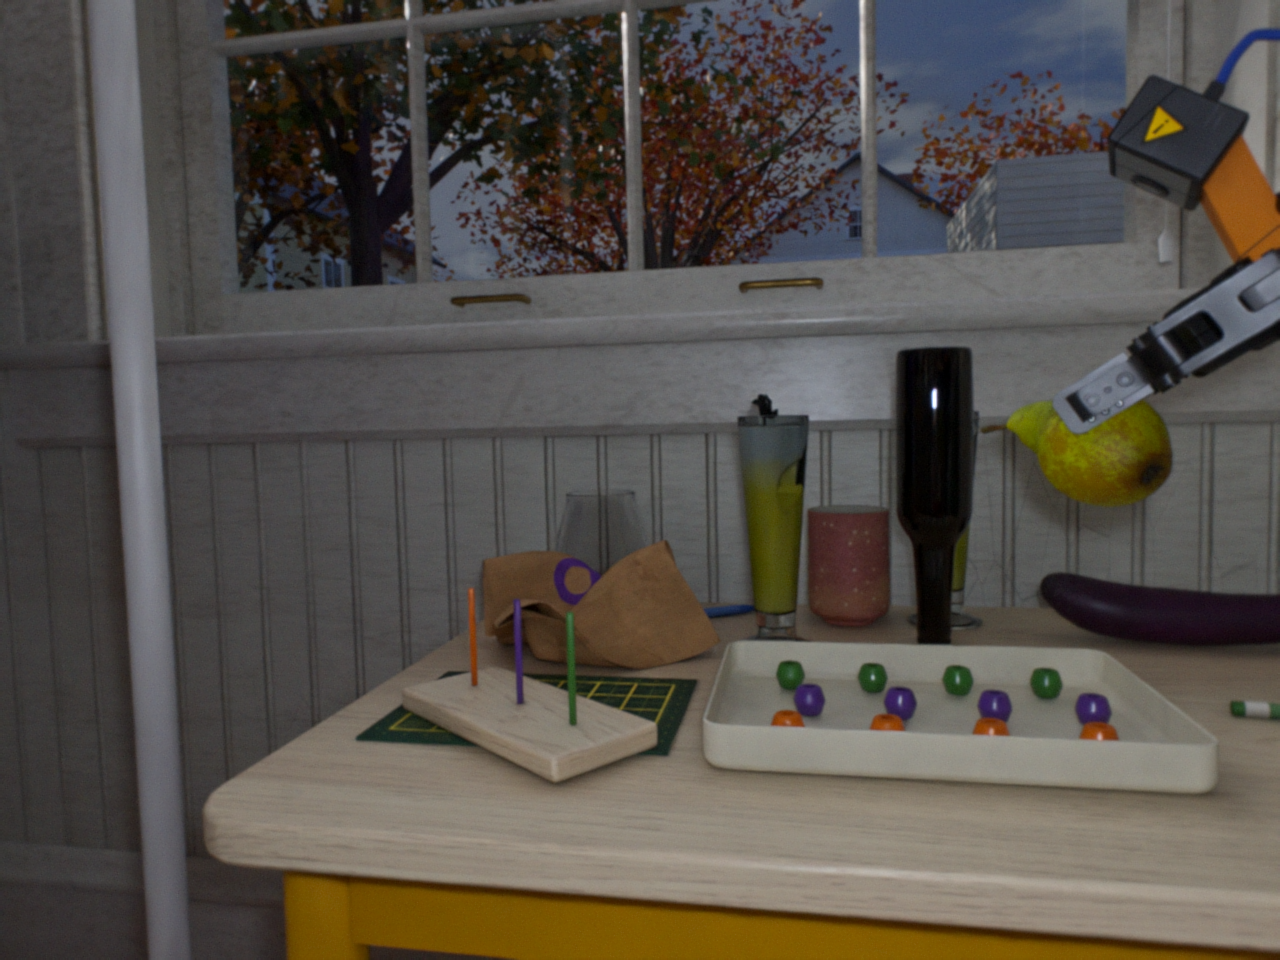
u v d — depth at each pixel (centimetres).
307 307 109.2
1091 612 65.7
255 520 98.7
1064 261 92.4
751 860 35.3
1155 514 81.0
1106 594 65.6
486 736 46.7
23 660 106.0
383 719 52.5
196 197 111.0
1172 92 38.8
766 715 51.6
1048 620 74.4
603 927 41.0
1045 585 67.9
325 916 42.7
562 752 42.8
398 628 96.3
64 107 98.0
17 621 105.8
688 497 89.2
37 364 98.7
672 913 40.3
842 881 34.5
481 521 93.6
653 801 40.8
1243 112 37.6
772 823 38.3
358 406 93.9
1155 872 33.5
